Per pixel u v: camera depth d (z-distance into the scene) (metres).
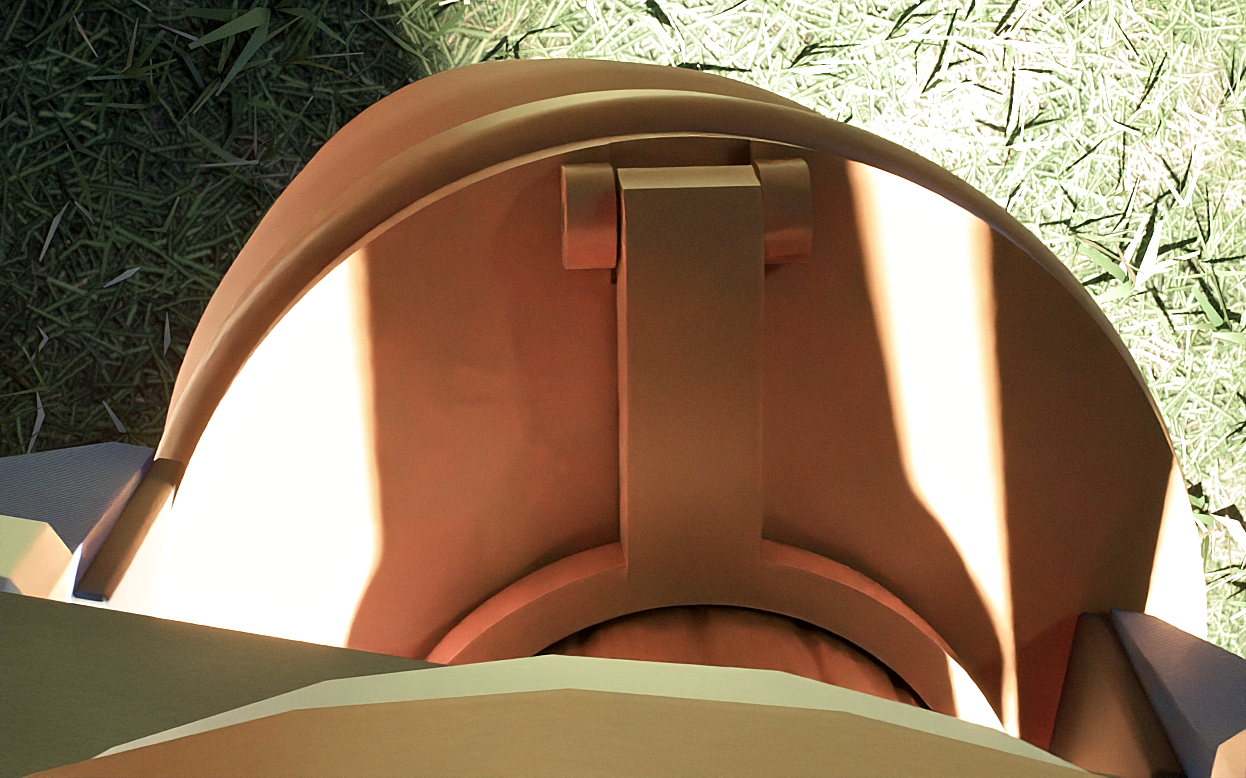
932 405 0.178
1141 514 0.180
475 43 1.254
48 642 0.122
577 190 0.169
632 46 1.286
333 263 0.179
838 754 0.065
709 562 0.173
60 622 0.125
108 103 1.179
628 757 0.063
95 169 1.191
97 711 0.116
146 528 0.166
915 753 0.066
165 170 1.203
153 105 1.197
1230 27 1.421
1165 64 1.408
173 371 1.216
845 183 0.174
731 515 0.172
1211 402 1.446
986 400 0.178
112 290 1.200
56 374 1.195
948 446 0.178
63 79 1.180
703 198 0.167
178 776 0.065
